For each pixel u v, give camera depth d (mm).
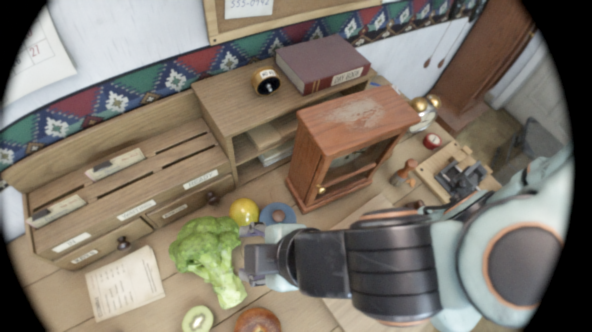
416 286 100
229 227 450
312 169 452
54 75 322
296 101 481
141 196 444
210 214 572
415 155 713
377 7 623
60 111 379
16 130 345
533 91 1761
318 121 398
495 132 1881
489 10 929
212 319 431
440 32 920
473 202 256
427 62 850
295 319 474
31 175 401
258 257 187
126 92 430
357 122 404
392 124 408
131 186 452
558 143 1411
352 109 418
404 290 100
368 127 400
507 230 78
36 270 461
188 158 495
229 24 435
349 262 124
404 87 1141
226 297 437
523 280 70
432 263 103
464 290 88
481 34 1011
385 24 697
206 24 413
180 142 518
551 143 1398
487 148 1776
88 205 424
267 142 545
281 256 182
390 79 994
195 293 483
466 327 306
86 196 433
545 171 179
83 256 446
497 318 76
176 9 372
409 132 717
